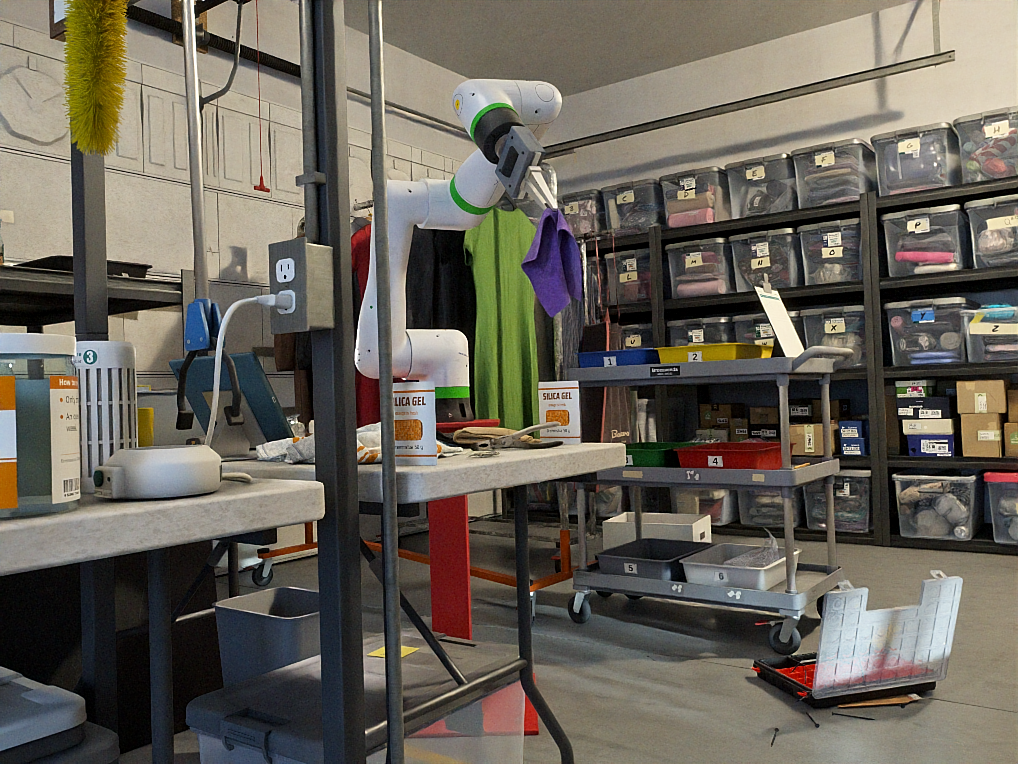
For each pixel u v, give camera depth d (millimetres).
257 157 4527
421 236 3481
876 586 3606
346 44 5143
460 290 3478
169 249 4100
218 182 4336
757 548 3207
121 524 828
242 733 1380
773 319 2900
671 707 2306
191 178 1161
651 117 6081
